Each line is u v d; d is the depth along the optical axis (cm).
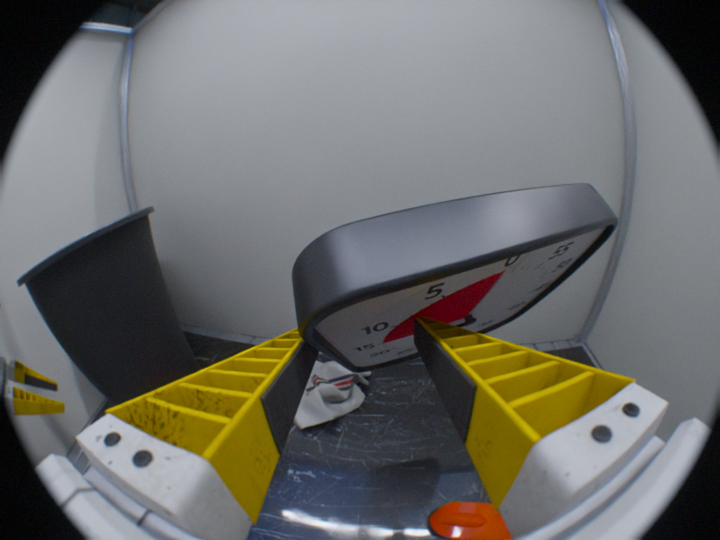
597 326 37.5
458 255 6.4
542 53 18.1
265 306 50.7
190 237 44.8
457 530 14.8
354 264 6.7
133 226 19.2
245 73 27.2
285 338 9.9
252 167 36.1
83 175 23.1
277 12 20.4
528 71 21.1
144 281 22.0
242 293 50.0
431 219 7.2
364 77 27.1
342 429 33.8
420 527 17.9
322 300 6.6
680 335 11.5
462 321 15.7
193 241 45.2
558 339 44.6
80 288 13.0
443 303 10.8
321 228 40.2
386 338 13.6
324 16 21.2
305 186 37.0
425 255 6.6
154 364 23.8
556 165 28.1
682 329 11.2
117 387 17.9
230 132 33.0
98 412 24.6
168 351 26.3
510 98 24.7
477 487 21.7
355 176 35.3
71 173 19.2
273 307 50.4
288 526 18.2
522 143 28.0
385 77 26.8
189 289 52.7
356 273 6.5
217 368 6.2
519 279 11.1
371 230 7.2
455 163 32.0
